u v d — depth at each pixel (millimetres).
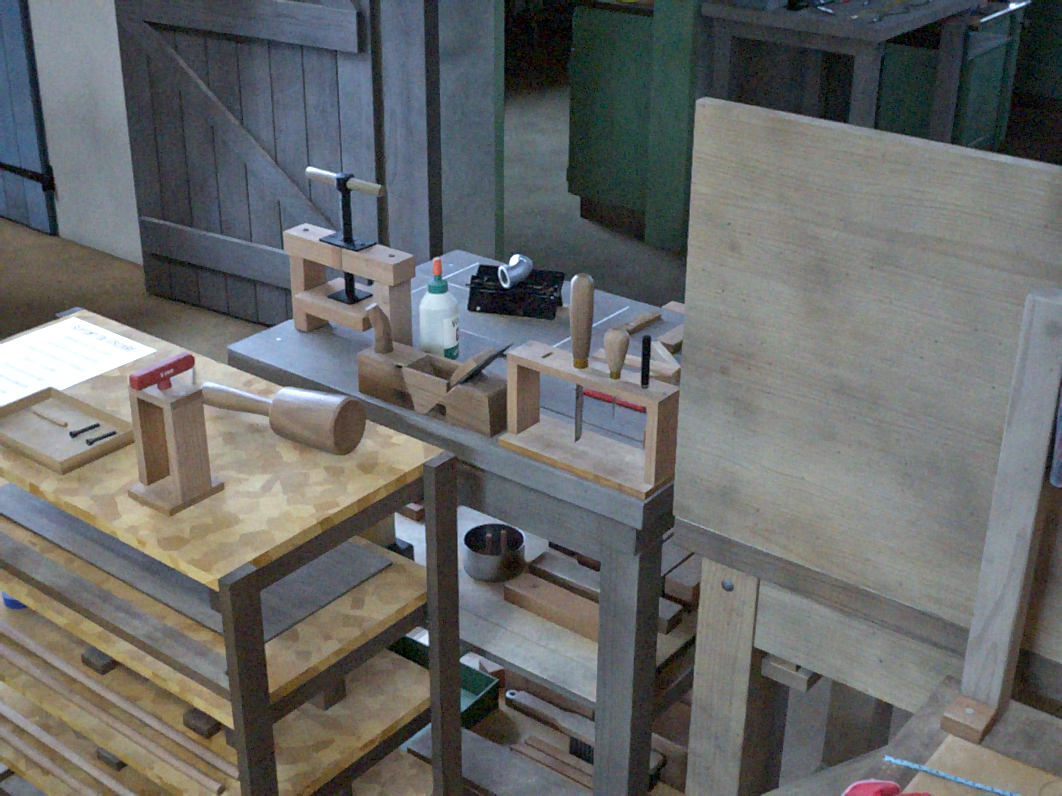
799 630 1769
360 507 1853
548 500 1975
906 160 1455
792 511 1696
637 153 5152
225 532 1771
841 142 1493
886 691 1719
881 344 1546
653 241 5137
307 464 1925
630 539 1885
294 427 1942
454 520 1991
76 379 2152
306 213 4177
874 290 1529
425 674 2144
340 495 1853
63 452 1944
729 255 1626
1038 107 6844
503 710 2609
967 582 1581
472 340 2287
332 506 1828
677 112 4888
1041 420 1361
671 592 2260
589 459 1917
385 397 2089
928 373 1523
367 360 2084
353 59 3907
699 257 1652
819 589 1712
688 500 1788
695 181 1620
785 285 1595
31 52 4926
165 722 2018
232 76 4162
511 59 7655
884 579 1648
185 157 4386
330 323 2344
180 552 1730
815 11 4588
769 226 1581
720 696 1883
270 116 4141
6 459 1932
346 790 2128
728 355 1675
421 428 2047
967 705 1506
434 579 2001
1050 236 1390
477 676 2621
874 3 4716
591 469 1892
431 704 2104
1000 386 1477
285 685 1833
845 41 4483
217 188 4363
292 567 1780
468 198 4066
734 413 1698
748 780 1943
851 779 1841
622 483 1860
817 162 1518
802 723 2798
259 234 4340
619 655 1987
